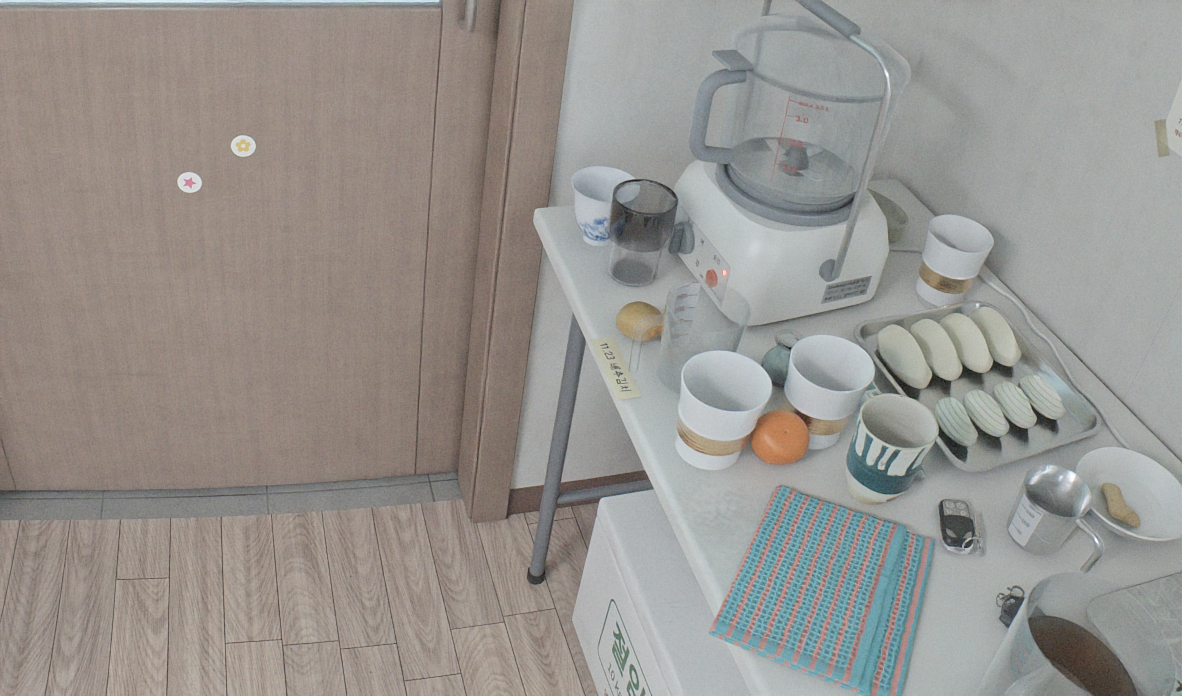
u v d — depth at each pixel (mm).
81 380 1442
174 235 1385
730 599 748
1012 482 894
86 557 1411
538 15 1258
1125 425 971
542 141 1332
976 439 954
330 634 1358
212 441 1554
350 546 1533
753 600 749
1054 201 1173
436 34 1369
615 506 1300
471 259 1533
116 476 1537
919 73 1469
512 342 1461
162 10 1255
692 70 1365
